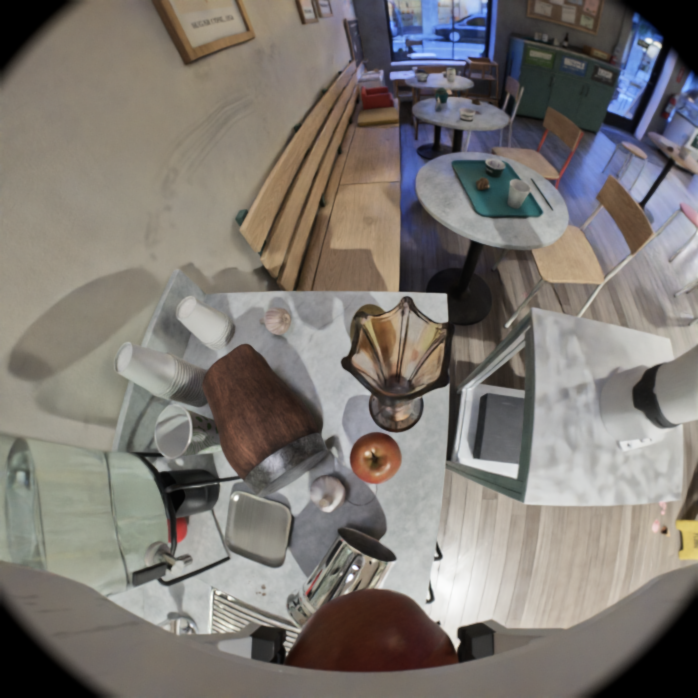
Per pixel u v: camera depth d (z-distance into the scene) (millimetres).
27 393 190
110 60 182
